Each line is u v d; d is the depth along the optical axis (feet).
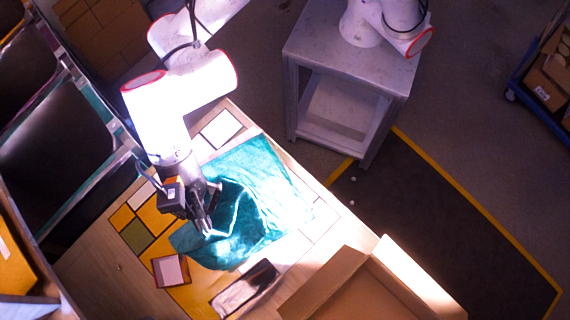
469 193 5.744
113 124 2.965
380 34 3.674
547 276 5.156
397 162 5.947
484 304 5.095
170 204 1.899
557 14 5.120
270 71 6.575
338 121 5.316
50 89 3.146
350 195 5.791
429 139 6.081
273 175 2.865
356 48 3.767
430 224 5.589
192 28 2.081
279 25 6.913
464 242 5.462
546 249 5.328
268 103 6.366
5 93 3.770
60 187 4.087
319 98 5.443
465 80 6.452
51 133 3.437
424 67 6.551
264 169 2.882
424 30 3.021
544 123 6.128
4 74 3.589
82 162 4.170
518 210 5.600
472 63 6.578
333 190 5.828
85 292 2.583
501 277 5.221
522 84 5.798
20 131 3.058
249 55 6.701
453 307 2.190
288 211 2.770
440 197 5.727
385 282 2.403
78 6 5.169
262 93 6.433
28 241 1.339
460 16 6.970
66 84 3.169
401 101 3.700
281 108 6.329
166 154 2.010
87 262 2.667
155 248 2.705
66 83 3.158
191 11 2.081
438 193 5.751
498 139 6.046
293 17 6.969
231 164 2.902
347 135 5.543
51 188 3.925
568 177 5.744
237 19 6.993
